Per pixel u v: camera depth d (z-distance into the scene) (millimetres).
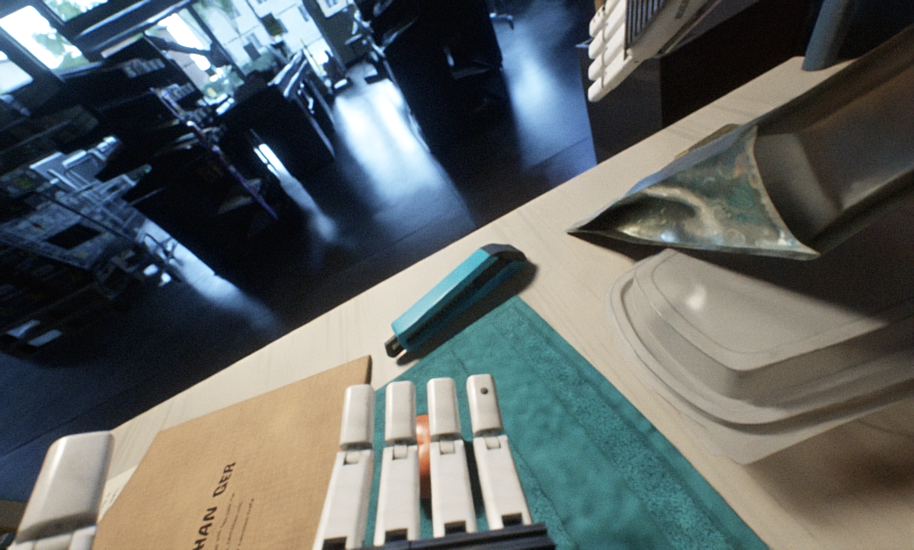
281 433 337
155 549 309
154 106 2286
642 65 615
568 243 370
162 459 383
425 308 337
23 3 6941
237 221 2823
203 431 388
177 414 435
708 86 628
